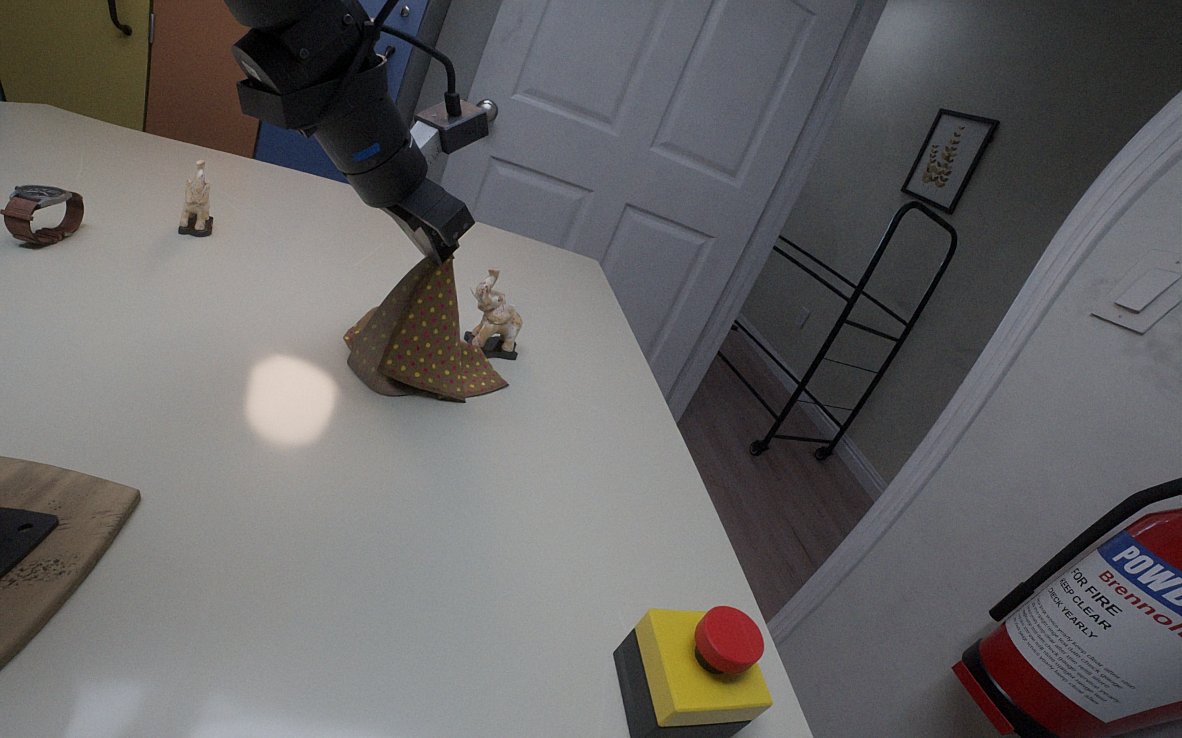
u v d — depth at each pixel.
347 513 0.335
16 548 0.204
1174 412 0.556
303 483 0.340
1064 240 0.708
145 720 0.181
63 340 0.337
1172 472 0.547
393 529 0.340
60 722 0.172
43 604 0.193
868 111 2.893
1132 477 0.575
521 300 0.754
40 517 0.218
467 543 0.355
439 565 0.330
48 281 0.384
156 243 0.513
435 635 0.284
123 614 0.210
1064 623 0.505
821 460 2.479
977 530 0.761
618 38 1.355
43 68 0.884
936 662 0.750
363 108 0.299
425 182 0.371
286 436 0.370
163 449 0.305
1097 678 0.479
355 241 0.721
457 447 0.438
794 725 0.299
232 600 0.246
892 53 2.725
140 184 0.622
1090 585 0.497
